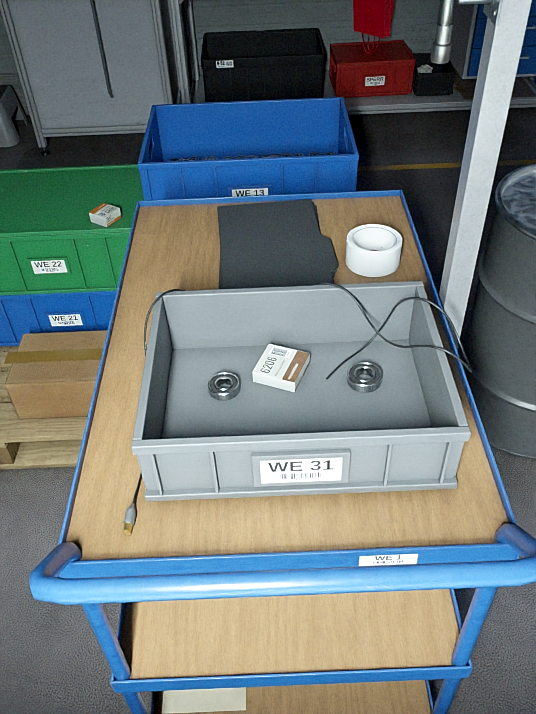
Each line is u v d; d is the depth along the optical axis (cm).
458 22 326.4
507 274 172.6
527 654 160.5
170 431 94.4
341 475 84.0
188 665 106.6
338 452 81.1
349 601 113.6
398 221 135.3
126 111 348.1
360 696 135.7
